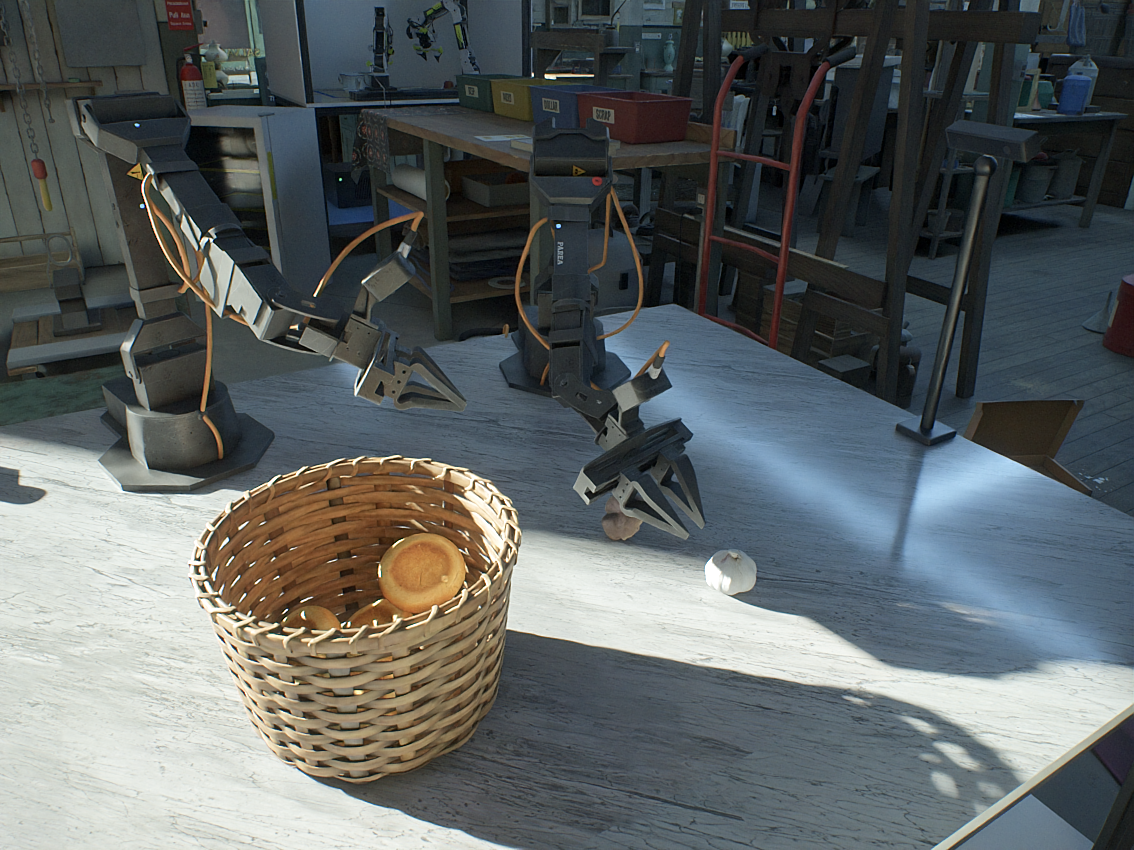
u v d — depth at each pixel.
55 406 2.583
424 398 0.847
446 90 4.370
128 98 0.857
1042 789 1.452
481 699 0.646
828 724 0.678
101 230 4.307
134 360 0.978
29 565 0.852
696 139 2.840
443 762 0.637
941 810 0.603
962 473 1.068
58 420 1.160
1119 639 0.777
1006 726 0.677
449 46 5.158
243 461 1.044
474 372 1.344
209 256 0.818
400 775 0.625
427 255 3.849
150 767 0.625
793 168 2.193
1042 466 2.543
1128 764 1.493
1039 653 0.758
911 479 1.051
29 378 2.888
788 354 3.331
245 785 0.613
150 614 0.787
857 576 0.863
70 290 2.994
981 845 1.094
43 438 1.109
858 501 1.000
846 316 2.822
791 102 3.195
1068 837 1.105
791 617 0.802
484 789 0.615
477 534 0.728
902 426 1.166
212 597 0.564
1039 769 0.637
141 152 0.845
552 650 0.754
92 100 0.832
